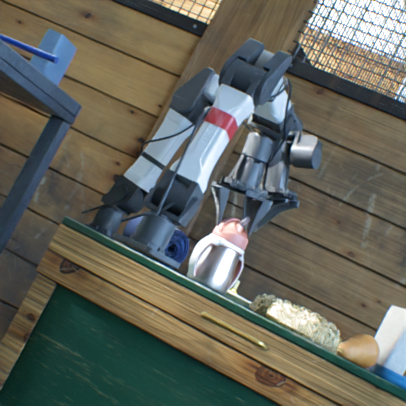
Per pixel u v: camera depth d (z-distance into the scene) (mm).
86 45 3278
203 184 1998
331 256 2881
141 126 3152
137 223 2395
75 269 2239
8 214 2818
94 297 2210
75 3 3329
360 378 2037
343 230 2890
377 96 2948
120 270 2208
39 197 3196
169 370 2131
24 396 2211
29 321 2241
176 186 1979
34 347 2232
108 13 3284
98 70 3243
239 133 3041
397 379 2133
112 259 2220
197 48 3138
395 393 1979
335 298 2849
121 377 2157
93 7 3305
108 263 2220
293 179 2981
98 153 3173
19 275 3151
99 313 2207
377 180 2895
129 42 3236
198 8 7368
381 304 2808
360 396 1997
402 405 1970
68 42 2840
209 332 2117
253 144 2281
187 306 2144
